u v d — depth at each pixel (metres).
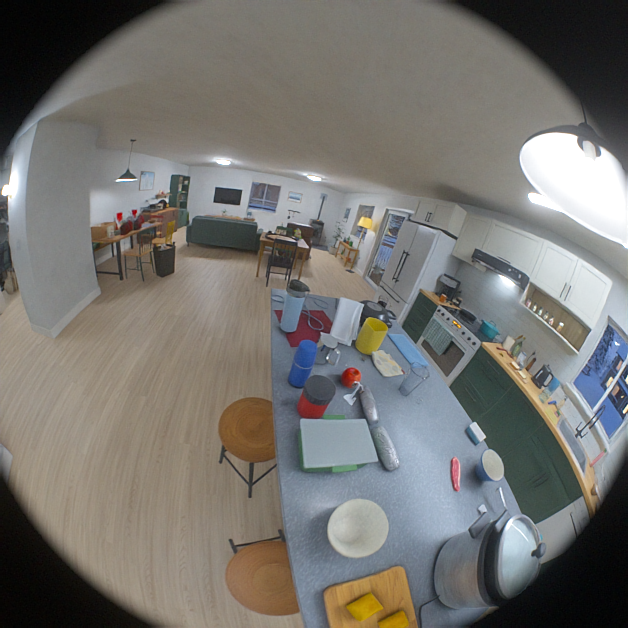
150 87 0.538
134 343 1.613
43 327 0.967
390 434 0.595
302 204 7.341
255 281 3.569
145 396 1.232
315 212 7.601
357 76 0.612
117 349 1.459
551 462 0.514
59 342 1.099
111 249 3.001
